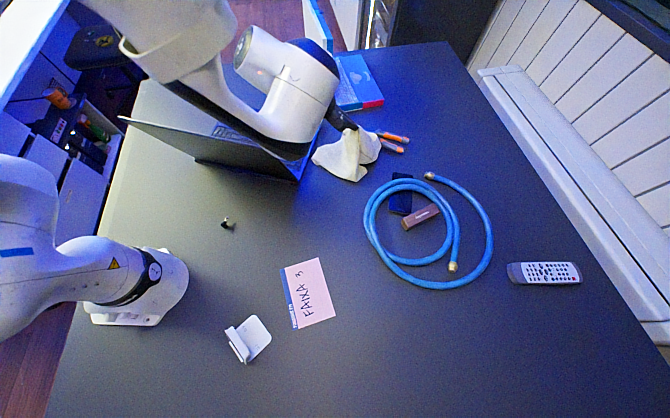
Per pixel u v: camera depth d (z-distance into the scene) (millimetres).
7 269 265
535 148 903
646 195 777
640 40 726
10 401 1129
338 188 722
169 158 774
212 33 212
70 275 332
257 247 638
